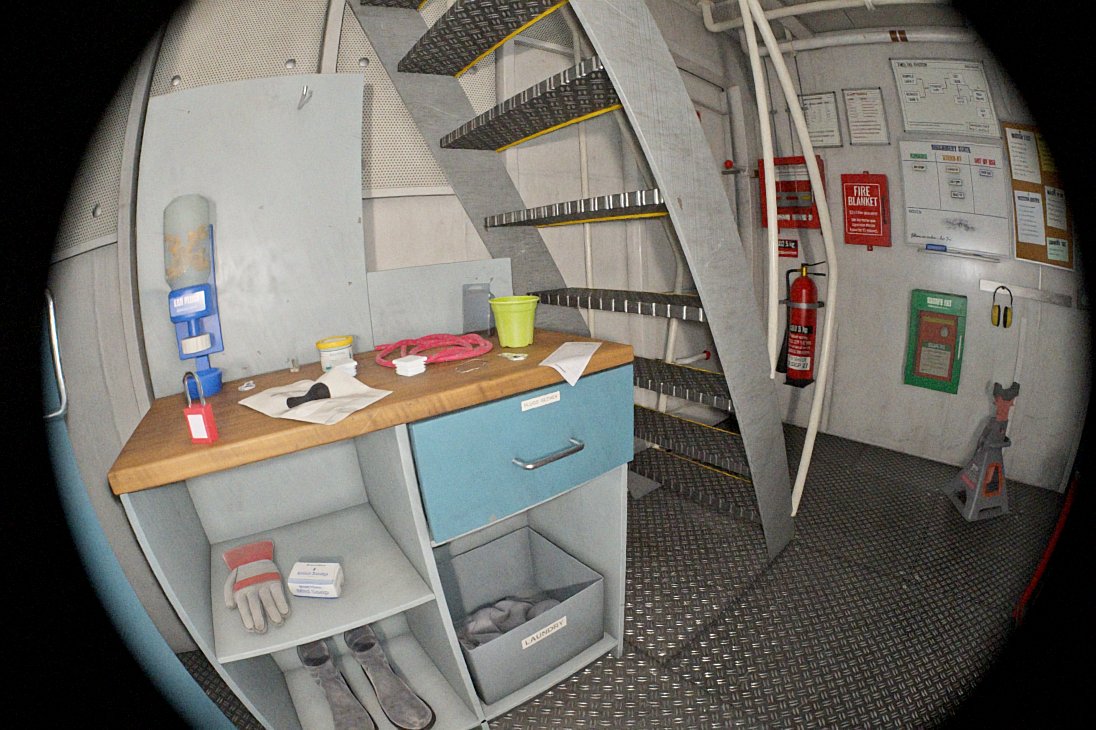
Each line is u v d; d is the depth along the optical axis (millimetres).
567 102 784
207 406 404
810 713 693
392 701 713
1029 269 1144
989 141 1144
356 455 881
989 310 1379
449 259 1237
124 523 668
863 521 1416
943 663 647
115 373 657
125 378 680
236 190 633
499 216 1130
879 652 801
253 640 454
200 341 575
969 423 1532
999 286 1275
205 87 521
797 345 2143
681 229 721
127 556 662
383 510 782
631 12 579
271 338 735
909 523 1317
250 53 708
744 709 767
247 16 656
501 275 1046
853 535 1350
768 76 2018
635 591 1274
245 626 464
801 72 1854
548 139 1372
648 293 1150
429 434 575
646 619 1146
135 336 652
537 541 1139
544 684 850
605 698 872
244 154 625
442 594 641
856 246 1918
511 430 659
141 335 693
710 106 2030
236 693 400
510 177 1222
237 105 584
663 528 1600
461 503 621
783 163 2000
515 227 1262
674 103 671
